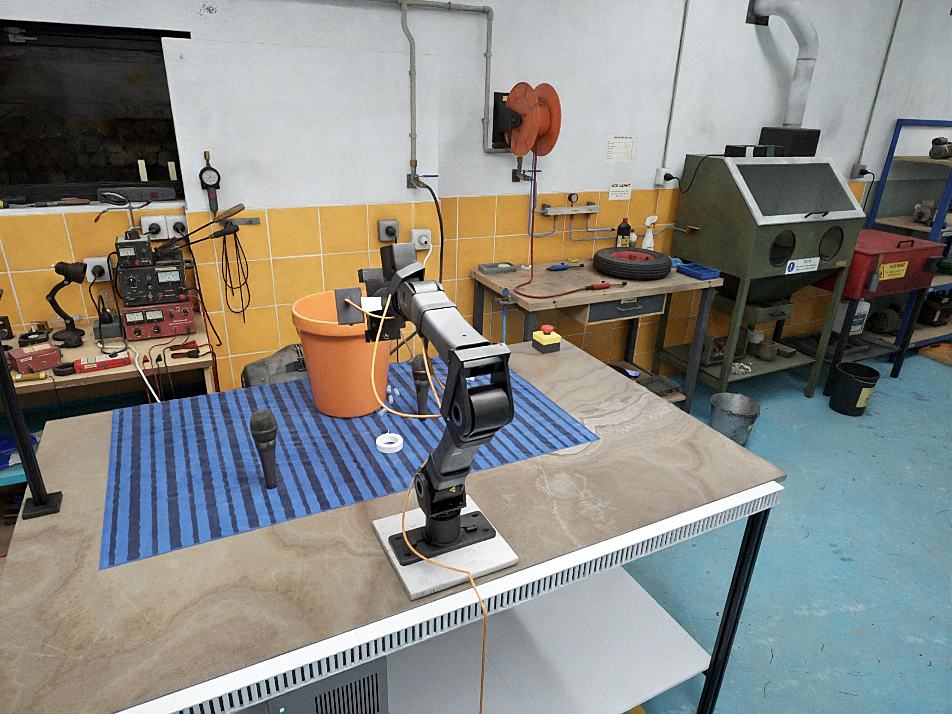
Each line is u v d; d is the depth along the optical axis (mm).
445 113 2657
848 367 3593
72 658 864
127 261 2044
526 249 3098
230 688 834
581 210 3072
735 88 3326
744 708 1770
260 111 2242
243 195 2323
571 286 2745
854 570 2321
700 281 2899
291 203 2413
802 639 2009
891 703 1798
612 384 1776
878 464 3030
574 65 2846
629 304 2789
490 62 2621
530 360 1920
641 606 1826
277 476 1293
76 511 1165
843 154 3926
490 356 832
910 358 4369
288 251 2470
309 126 2337
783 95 3503
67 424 1463
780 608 2132
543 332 1989
